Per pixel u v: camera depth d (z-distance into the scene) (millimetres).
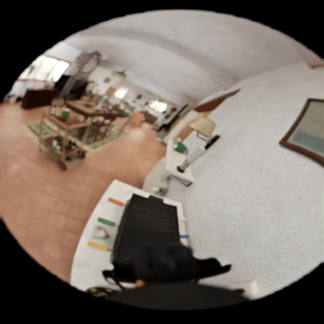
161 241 264
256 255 136
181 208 624
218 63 1098
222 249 245
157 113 7975
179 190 845
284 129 344
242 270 104
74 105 1191
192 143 1323
